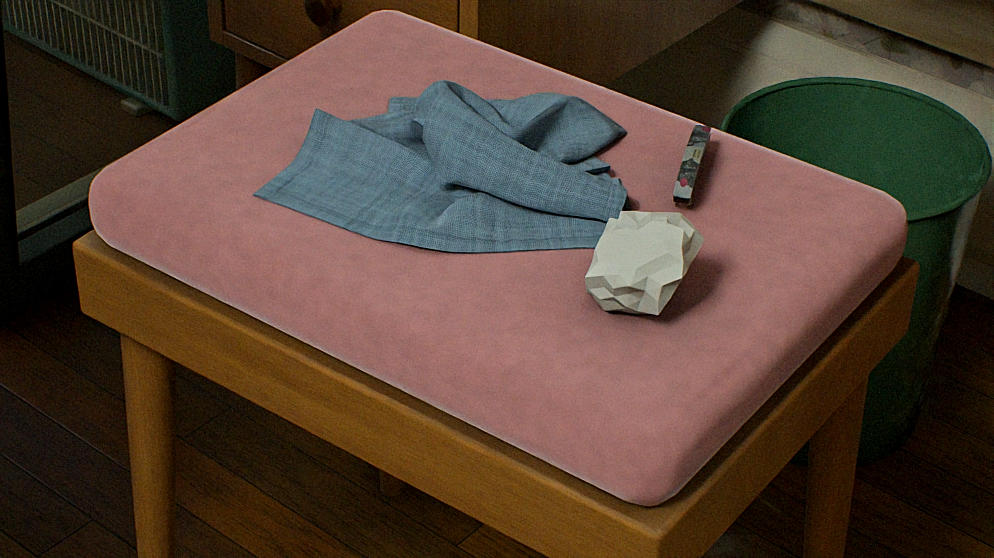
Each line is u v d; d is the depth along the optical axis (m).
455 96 1.052
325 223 1.037
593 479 0.927
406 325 0.969
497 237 1.026
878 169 1.582
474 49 1.204
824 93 1.554
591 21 1.529
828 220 1.049
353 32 1.220
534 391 0.929
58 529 1.474
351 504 1.504
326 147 1.085
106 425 1.578
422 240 1.015
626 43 1.587
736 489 0.977
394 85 1.164
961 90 1.704
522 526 0.970
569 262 1.011
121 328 1.115
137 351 1.141
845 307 1.029
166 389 1.166
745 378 0.948
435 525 1.486
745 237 1.034
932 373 1.658
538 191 1.036
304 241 1.022
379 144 1.074
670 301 0.983
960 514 1.509
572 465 0.930
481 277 0.998
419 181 1.068
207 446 1.559
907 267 1.100
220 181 1.070
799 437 1.034
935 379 1.651
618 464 0.907
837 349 1.036
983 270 1.758
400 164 1.072
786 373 0.987
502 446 0.961
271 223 1.036
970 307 1.741
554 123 1.094
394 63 1.187
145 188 1.066
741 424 0.965
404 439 0.996
